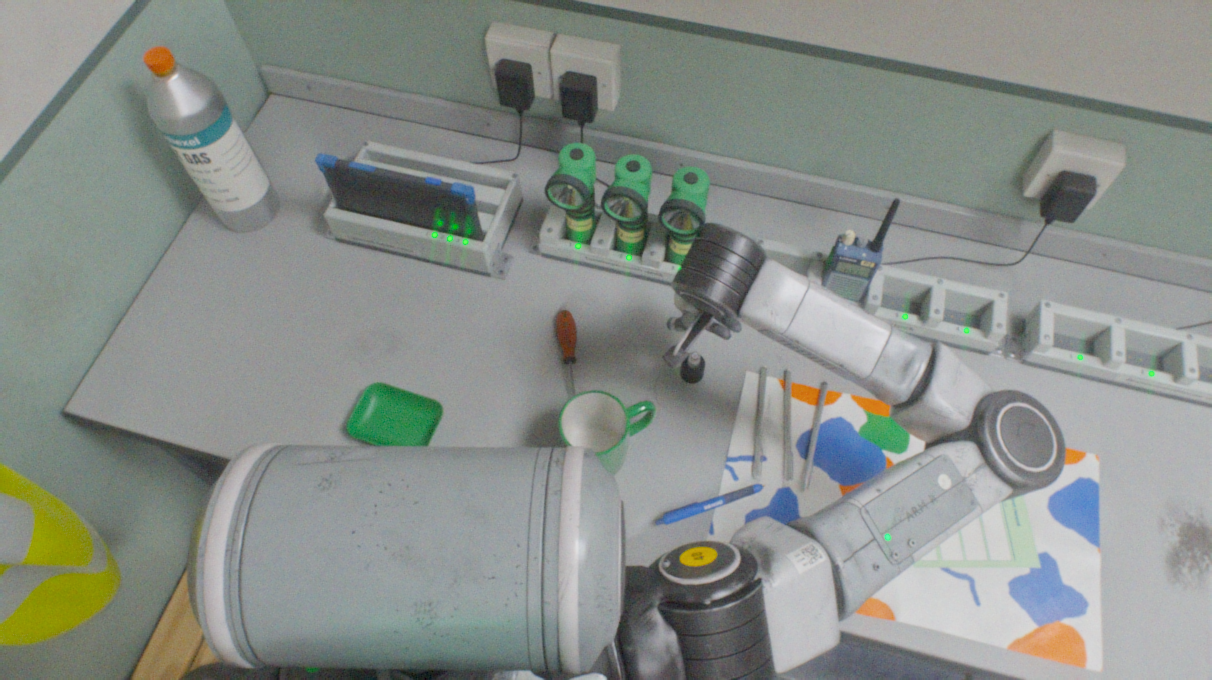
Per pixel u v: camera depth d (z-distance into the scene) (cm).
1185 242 106.9
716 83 106.0
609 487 46.9
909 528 67.8
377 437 100.6
